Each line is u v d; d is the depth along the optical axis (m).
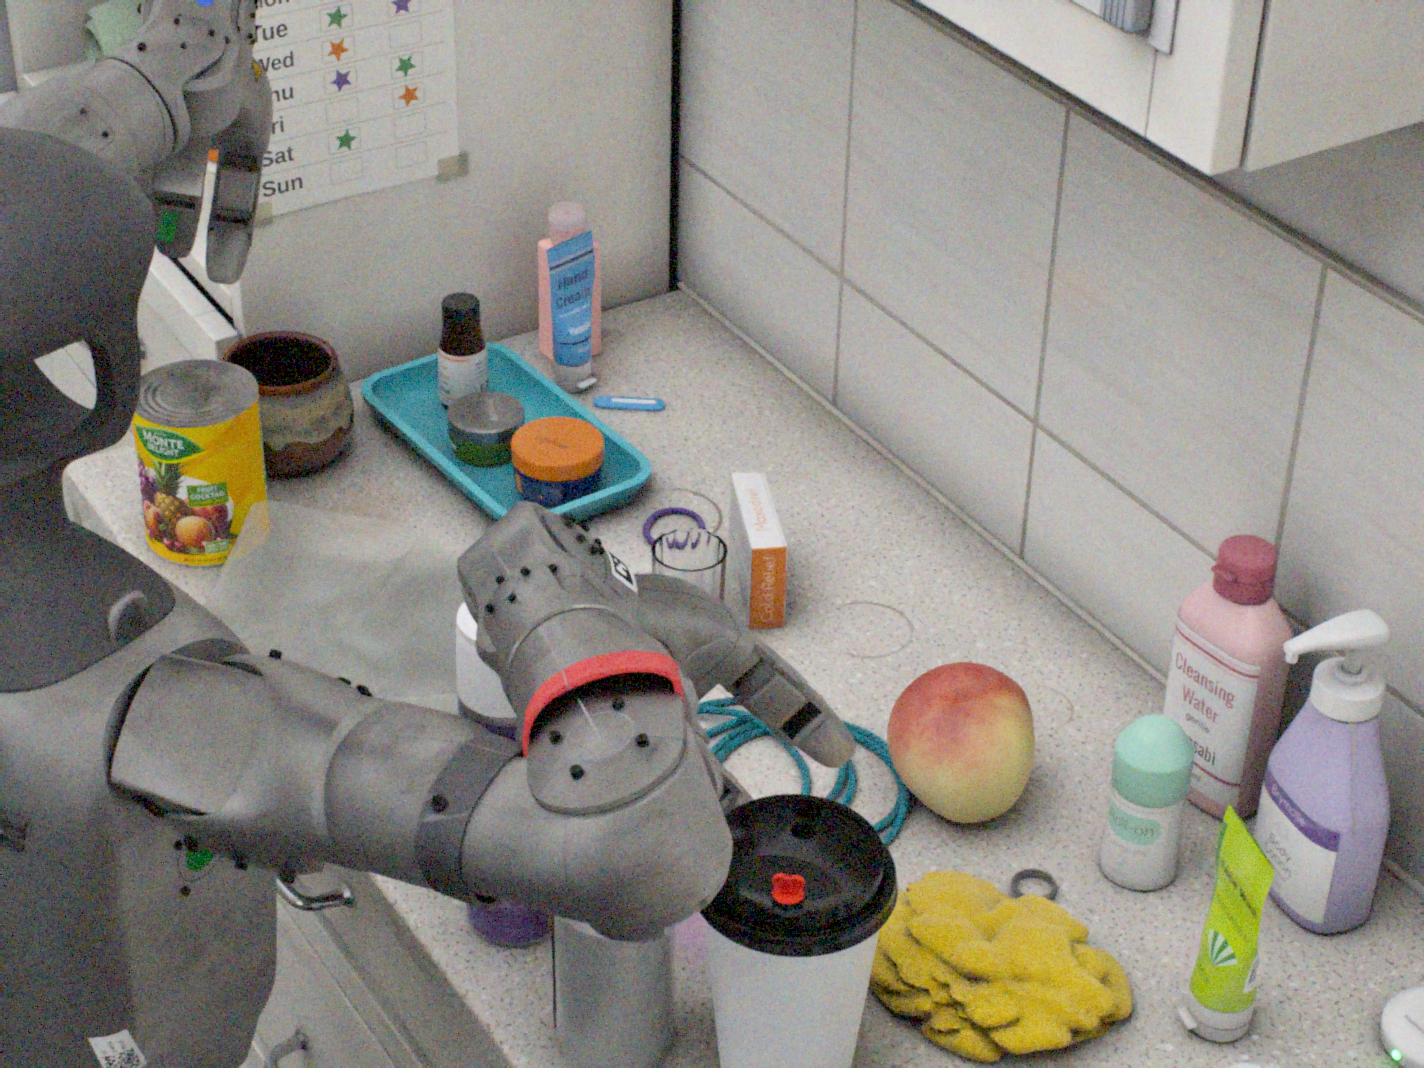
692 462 1.708
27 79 1.992
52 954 1.111
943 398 1.644
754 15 1.707
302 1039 1.710
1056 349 1.525
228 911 1.161
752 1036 1.213
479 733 0.998
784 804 1.219
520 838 0.946
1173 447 1.456
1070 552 1.572
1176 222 1.398
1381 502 1.322
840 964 1.182
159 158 1.361
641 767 0.939
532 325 1.848
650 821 0.935
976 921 1.315
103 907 1.092
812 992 1.188
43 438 1.094
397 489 1.675
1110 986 1.302
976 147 1.535
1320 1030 1.296
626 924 0.956
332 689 1.044
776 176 1.742
